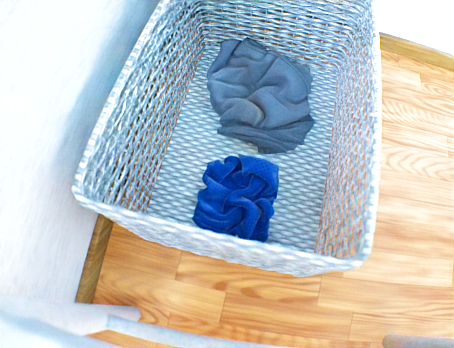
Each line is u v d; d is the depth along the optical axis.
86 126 0.462
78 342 0.111
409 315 0.498
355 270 0.540
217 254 0.495
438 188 0.591
